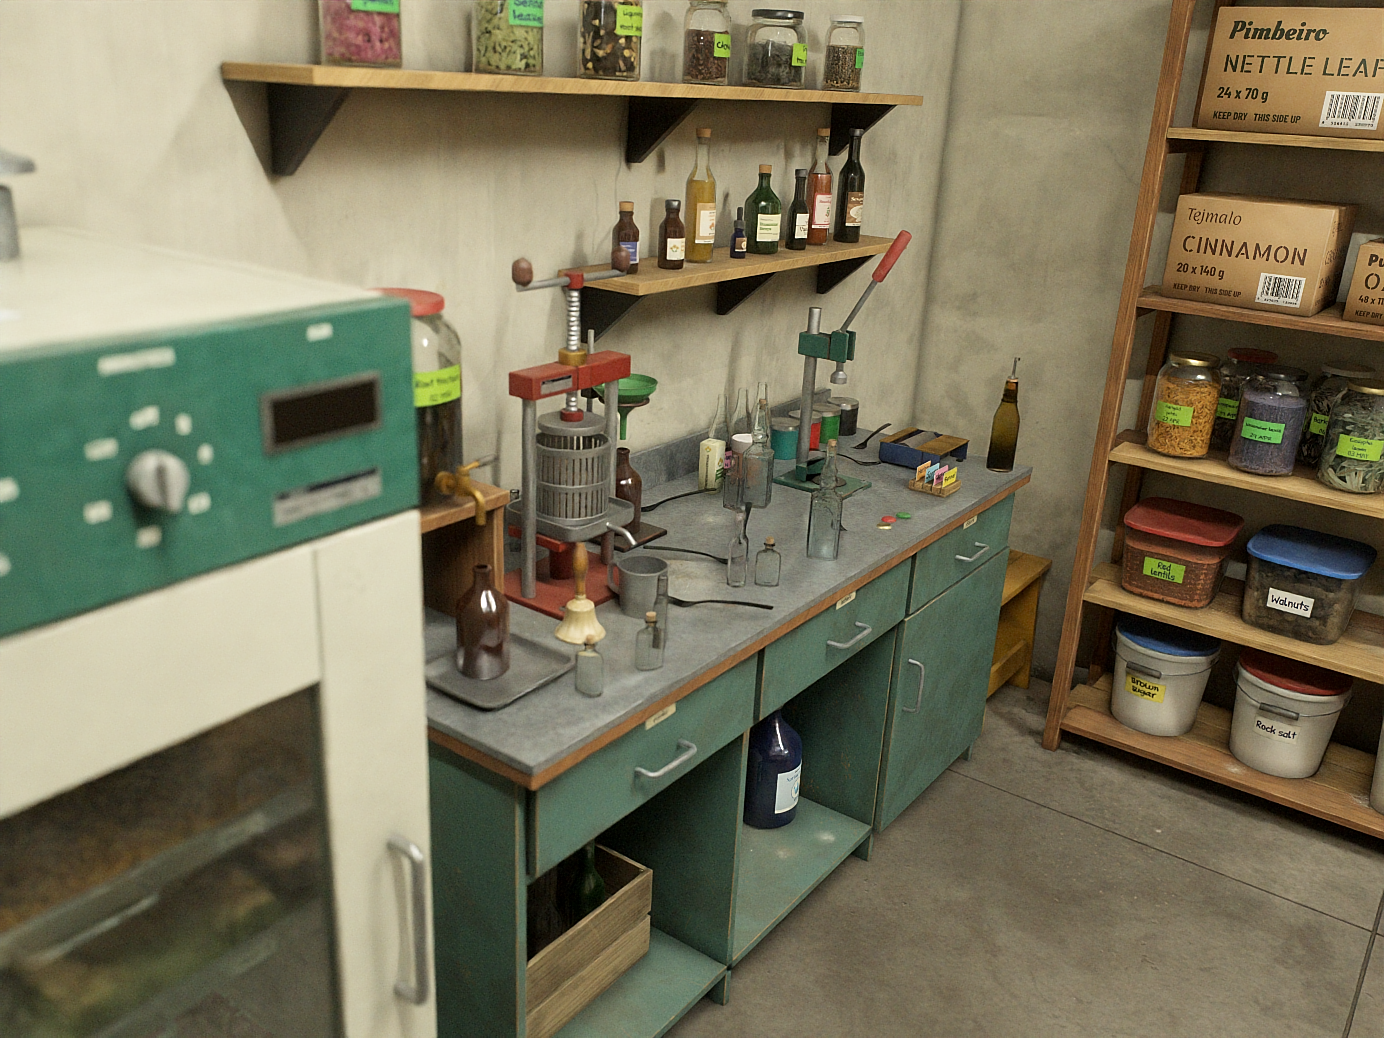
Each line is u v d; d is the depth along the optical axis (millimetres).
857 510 2579
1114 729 3251
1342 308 2863
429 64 1890
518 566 2194
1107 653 3540
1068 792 3127
